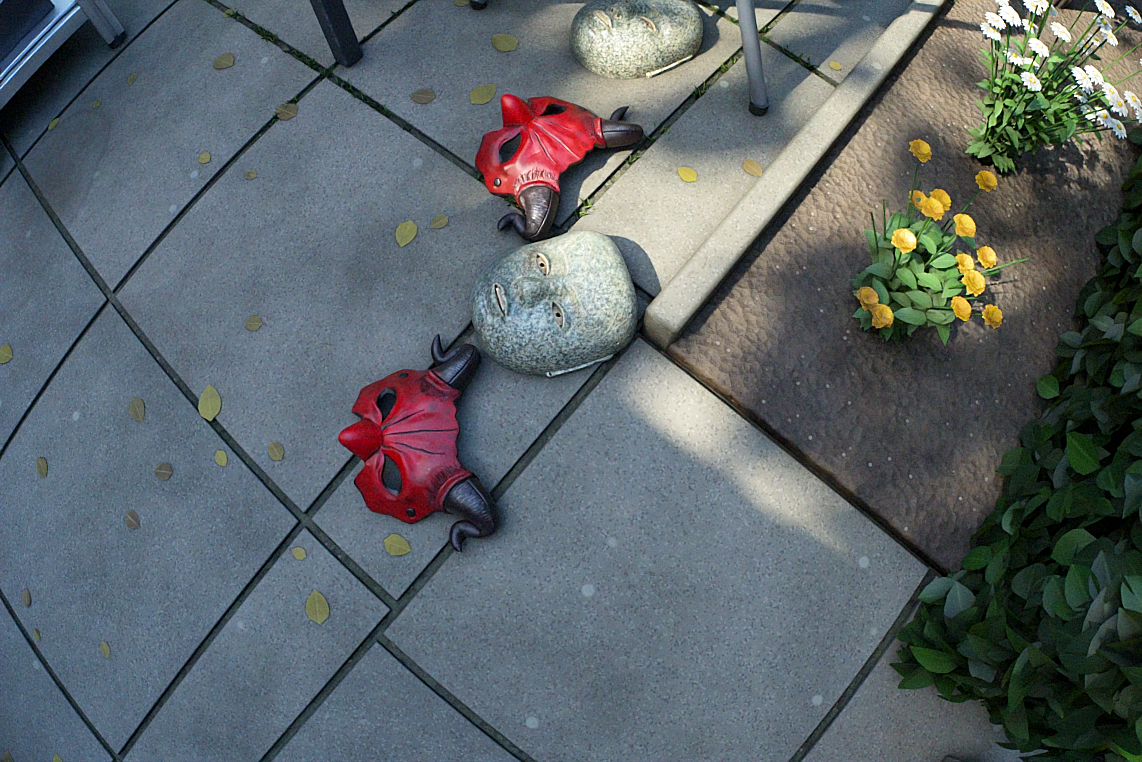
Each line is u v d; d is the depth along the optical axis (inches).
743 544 29.64
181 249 33.71
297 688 27.91
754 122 35.35
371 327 32.36
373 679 28.10
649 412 31.22
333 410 31.31
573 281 29.99
